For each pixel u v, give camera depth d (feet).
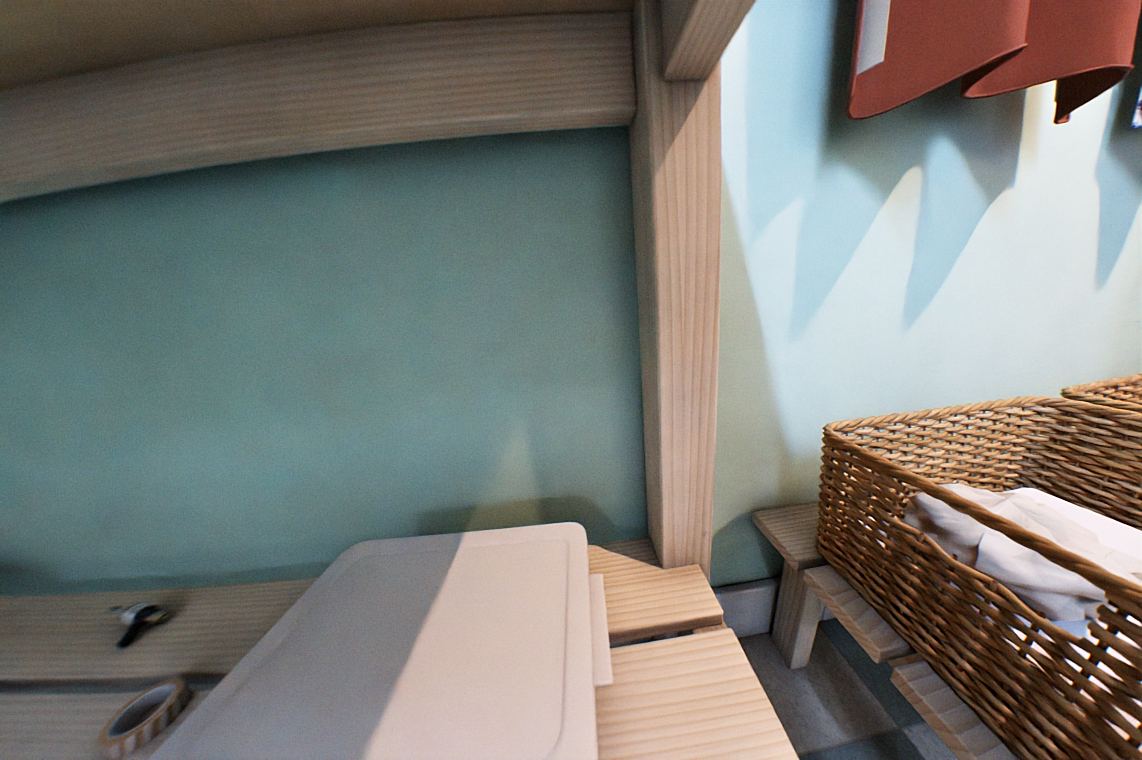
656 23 0.573
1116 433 0.796
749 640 1.435
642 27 0.581
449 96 0.645
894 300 1.075
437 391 1.031
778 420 1.172
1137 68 0.907
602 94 0.668
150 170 0.663
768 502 1.282
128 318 0.883
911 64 0.726
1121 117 0.951
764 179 0.928
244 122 0.623
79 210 0.791
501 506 1.177
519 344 1.010
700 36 0.495
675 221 0.680
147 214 0.813
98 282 0.847
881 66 0.765
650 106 0.614
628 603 0.862
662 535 0.927
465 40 0.619
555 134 0.852
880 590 0.771
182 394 0.962
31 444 0.961
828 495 0.933
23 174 0.601
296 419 1.018
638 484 1.200
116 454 0.998
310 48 0.598
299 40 0.593
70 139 0.595
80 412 0.947
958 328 1.130
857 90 0.793
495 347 1.006
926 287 1.071
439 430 1.070
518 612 0.609
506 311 0.977
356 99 0.632
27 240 0.796
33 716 0.615
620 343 1.036
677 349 0.763
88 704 0.649
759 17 0.807
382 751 0.405
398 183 0.853
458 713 0.447
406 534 1.180
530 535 0.821
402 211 0.874
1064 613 0.522
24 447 0.962
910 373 1.166
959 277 1.071
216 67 0.590
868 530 0.789
